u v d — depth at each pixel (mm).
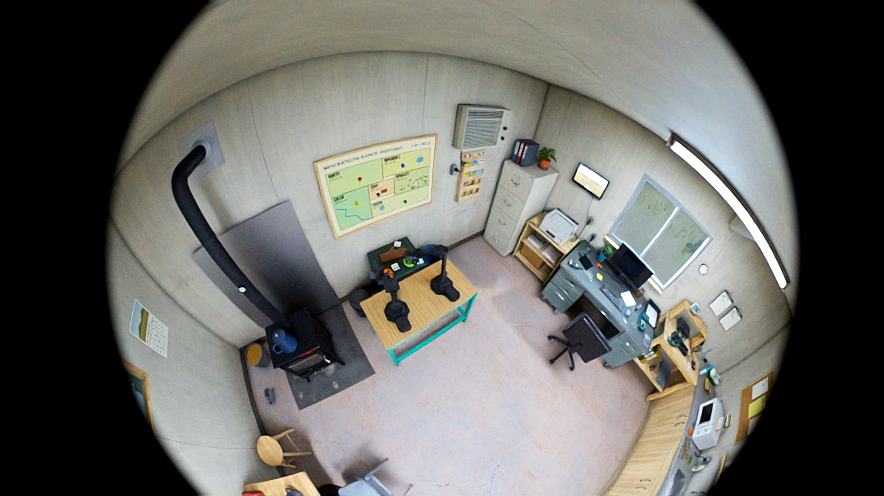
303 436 1192
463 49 769
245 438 718
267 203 1077
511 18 219
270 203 1095
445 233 2742
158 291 449
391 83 1109
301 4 96
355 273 2152
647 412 1487
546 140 2364
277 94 692
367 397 1655
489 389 1866
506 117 1796
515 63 958
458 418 1640
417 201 2046
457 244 3113
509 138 2234
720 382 721
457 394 1808
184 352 567
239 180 828
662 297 1701
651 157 1371
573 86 1177
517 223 2633
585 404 1722
